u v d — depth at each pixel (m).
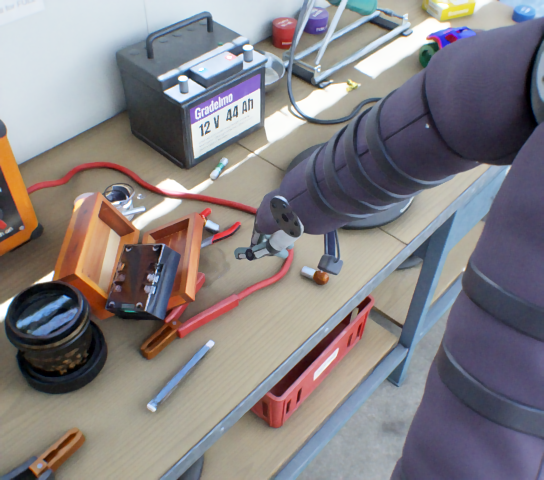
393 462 1.685
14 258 0.973
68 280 0.826
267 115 1.264
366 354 1.671
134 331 0.885
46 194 1.078
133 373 0.837
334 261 0.645
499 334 0.296
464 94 0.333
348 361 1.654
